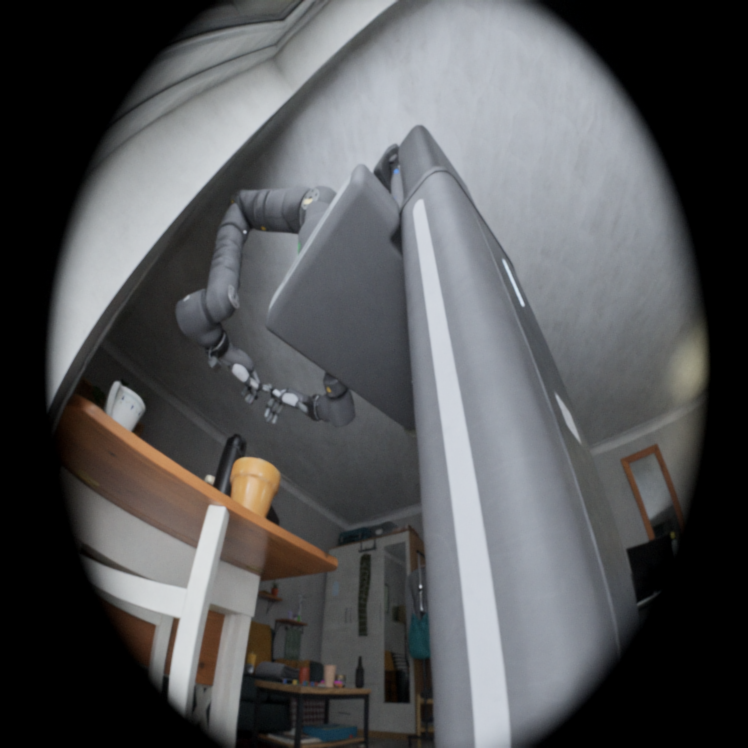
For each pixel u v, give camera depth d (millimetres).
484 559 169
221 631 975
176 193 550
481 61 1348
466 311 270
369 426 3274
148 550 718
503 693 130
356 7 1057
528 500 168
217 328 684
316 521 4424
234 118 797
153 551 729
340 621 3708
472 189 1754
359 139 1599
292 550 795
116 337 2495
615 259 1984
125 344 2549
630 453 3263
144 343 2542
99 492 640
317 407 852
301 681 2001
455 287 296
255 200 781
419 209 438
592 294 2179
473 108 1487
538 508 164
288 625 3421
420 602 2971
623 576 210
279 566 908
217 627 967
